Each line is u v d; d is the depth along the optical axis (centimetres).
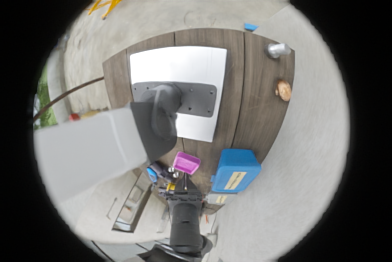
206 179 39.9
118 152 6.2
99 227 49.7
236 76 17.3
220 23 56.8
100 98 141.0
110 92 25.7
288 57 10.4
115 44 79.6
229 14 47.0
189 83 17.9
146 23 63.3
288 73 12.5
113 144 6.0
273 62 12.8
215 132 25.7
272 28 12.0
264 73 15.0
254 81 16.7
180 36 14.6
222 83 17.5
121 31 67.3
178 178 44.6
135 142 7.6
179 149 32.2
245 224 22.0
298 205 6.0
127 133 7.1
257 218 17.5
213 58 15.2
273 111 18.7
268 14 28.5
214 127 23.2
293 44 7.8
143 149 8.1
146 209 227.6
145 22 62.3
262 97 17.9
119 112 6.9
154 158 8.9
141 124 8.8
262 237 9.1
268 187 20.1
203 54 15.1
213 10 47.7
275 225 8.5
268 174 22.6
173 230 10.3
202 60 15.8
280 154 19.0
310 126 9.0
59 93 127.0
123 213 282.6
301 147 11.2
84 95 150.1
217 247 31.1
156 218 278.8
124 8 39.8
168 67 17.7
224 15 49.3
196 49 14.8
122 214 275.5
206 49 14.4
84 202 54.3
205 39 14.3
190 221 12.3
